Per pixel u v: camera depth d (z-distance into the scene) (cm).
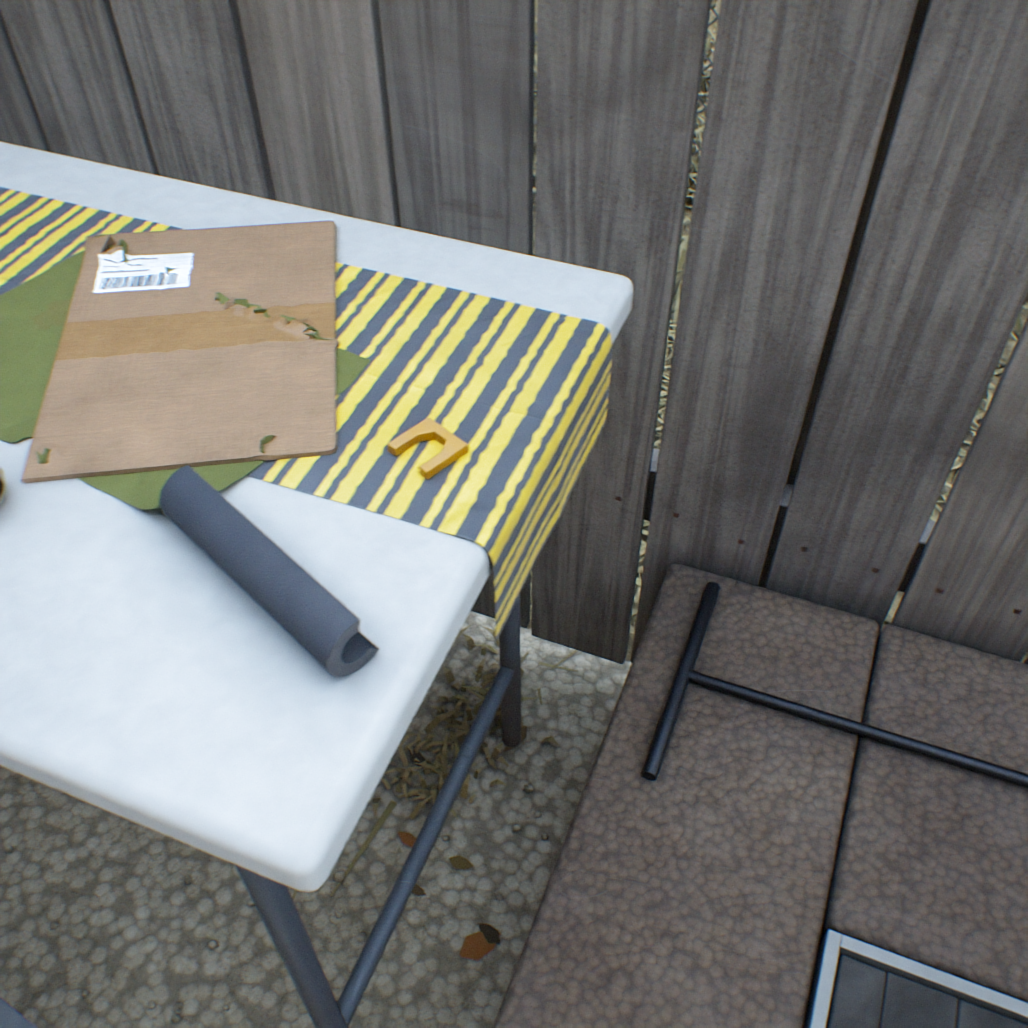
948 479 173.9
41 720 55.5
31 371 75.7
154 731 54.9
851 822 97.8
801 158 81.9
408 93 91.3
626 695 107.8
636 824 97.8
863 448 100.0
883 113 77.1
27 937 120.4
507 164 92.5
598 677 144.2
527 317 79.6
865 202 88.1
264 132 100.4
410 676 57.5
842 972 88.5
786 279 90.0
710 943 90.1
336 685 56.8
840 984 87.8
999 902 92.3
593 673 144.7
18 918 122.0
